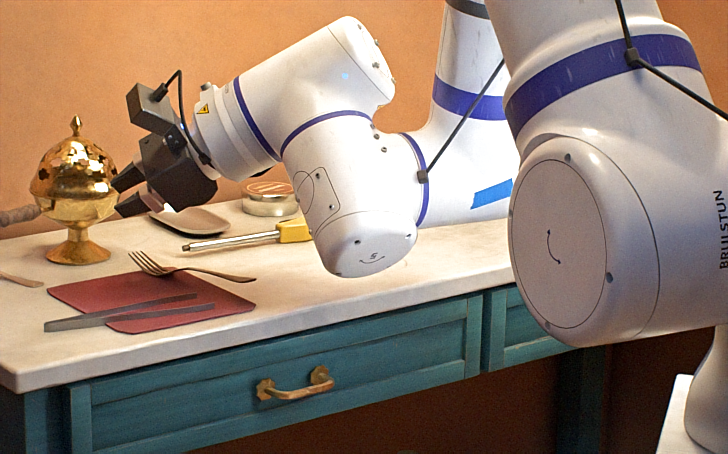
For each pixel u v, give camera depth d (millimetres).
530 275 1414
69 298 1927
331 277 2032
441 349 2074
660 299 1340
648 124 1362
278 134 1875
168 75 2259
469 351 2094
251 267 2061
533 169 1394
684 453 1500
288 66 1878
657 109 1368
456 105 1852
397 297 2002
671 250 1328
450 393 2685
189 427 1875
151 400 1837
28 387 1732
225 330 1865
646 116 1364
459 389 2695
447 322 2070
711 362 1525
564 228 1366
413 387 2052
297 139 1848
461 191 1871
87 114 2199
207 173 1924
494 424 2759
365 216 1792
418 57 2505
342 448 2576
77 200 2013
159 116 1870
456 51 1834
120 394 1805
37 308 1901
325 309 1942
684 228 1333
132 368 1805
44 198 2021
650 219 1321
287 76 1874
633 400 2868
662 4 2699
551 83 1393
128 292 1953
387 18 2456
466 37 1821
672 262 1331
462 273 2060
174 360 1852
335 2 2396
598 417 2808
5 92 2122
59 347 1787
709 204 1347
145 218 2248
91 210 2028
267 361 1912
